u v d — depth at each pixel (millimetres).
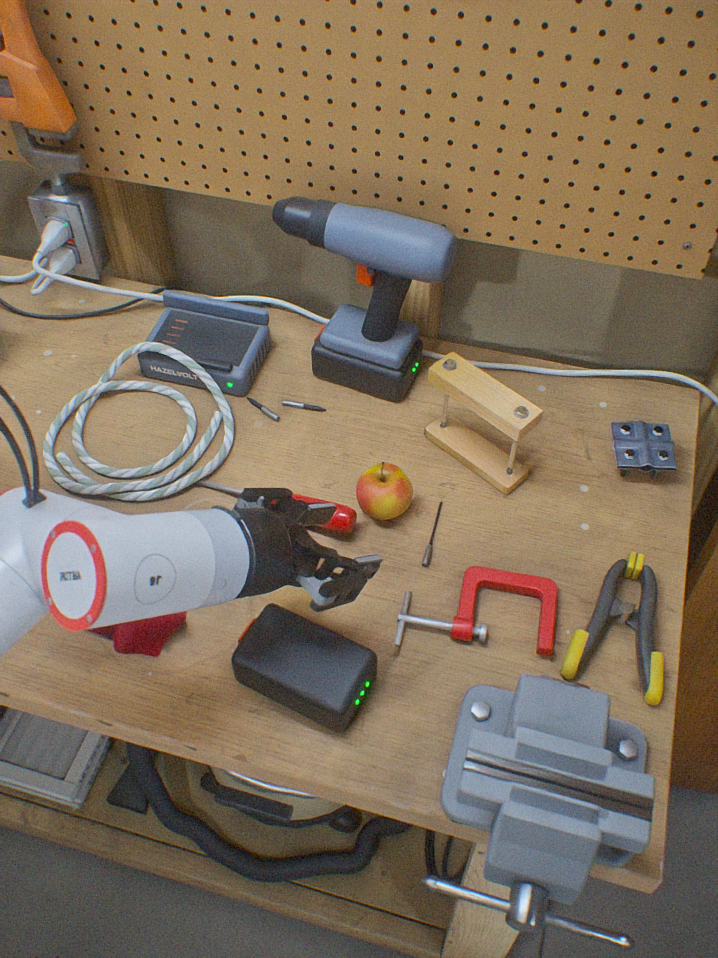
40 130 1018
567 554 977
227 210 1266
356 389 1122
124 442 1078
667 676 889
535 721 783
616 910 1578
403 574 963
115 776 1626
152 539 674
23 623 711
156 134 1030
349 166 990
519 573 946
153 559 667
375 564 862
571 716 787
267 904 1529
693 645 1310
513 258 1193
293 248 1284
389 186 995
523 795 693
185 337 1130
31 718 1644
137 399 1121
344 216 967
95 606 640
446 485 1036
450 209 996
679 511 1011
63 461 1047
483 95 887
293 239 1272
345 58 898
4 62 965
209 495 1029
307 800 1423
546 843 690
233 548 726
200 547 702
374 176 991
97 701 877
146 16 924
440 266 944
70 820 1591
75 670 897
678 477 1040
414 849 1546
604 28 809
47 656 907
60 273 1184
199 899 1593
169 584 678
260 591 773
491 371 1147
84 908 1586
